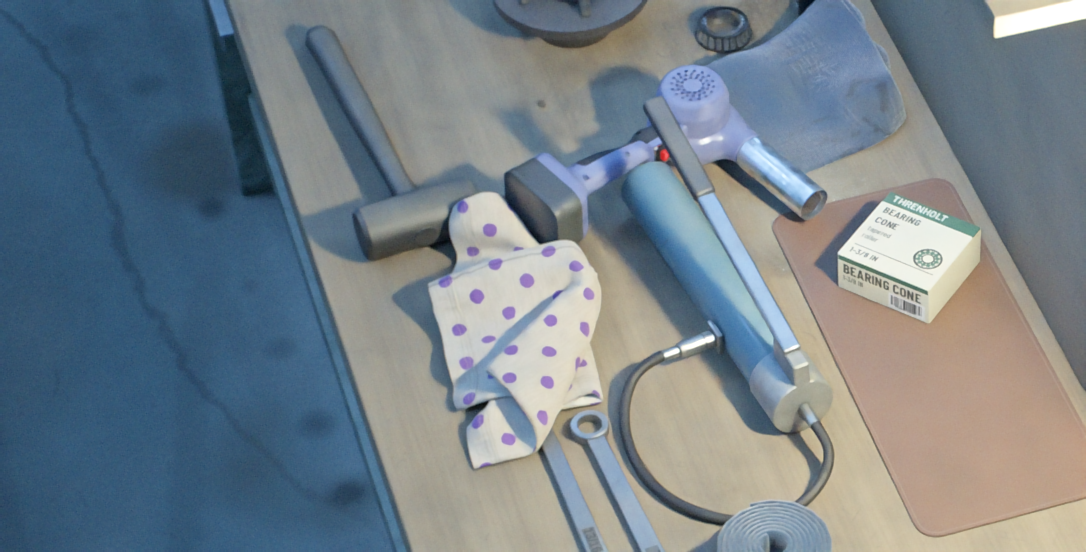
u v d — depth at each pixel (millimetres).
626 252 3072
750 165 3102
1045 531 2833
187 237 4351
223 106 4322
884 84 3183
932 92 3199
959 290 3040
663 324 3005
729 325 2938
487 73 3251
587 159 3060
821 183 3145
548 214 2995
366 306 3015
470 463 2878
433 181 3137
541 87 3238
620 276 3049
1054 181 2886
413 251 3068
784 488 2864
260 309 4257
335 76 3203
